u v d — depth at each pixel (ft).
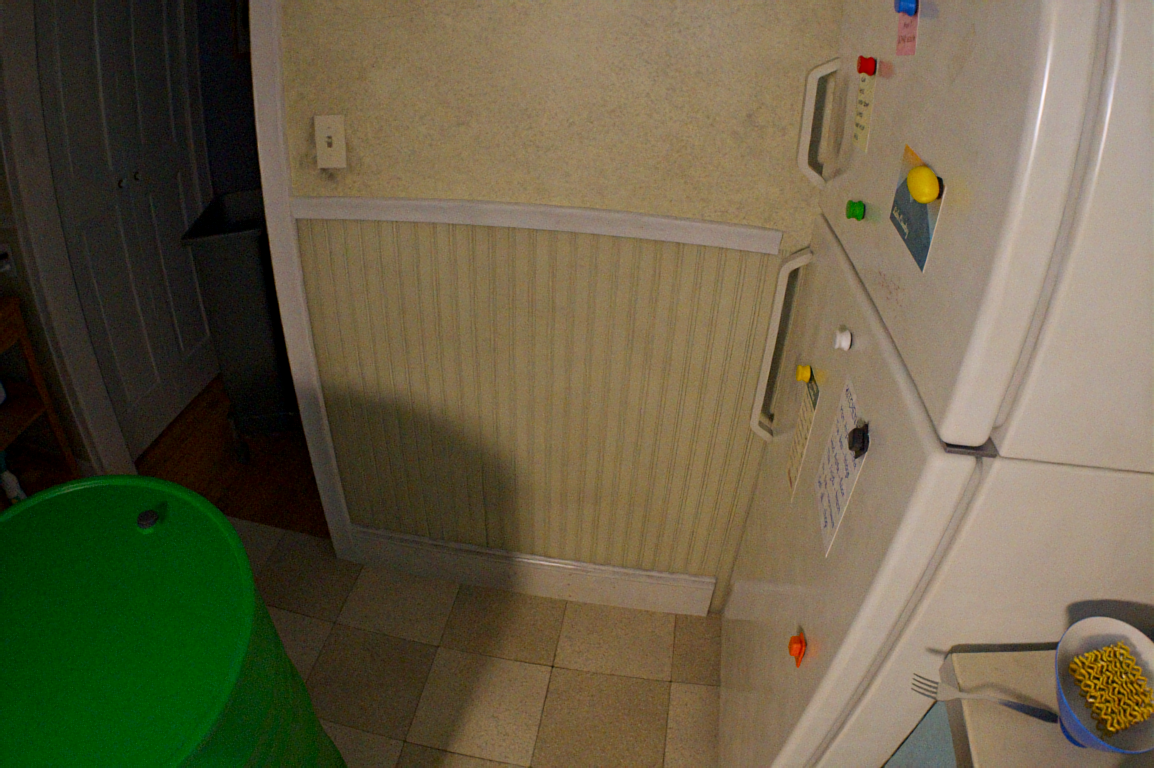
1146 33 1.008
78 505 2.647
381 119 3.969
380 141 4.053
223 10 7.180
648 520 5.447
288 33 3.686
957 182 1.693
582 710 5.070
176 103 6.853
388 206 4.246
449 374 4.960
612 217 4.073
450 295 4.602
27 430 6.417
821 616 2.646
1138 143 1.167
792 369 4.005
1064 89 1.159
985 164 1.499
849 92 2.932
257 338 6.596
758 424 4.358
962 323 1.649
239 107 8.225
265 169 4.208
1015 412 1.659
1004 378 1.594
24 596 2.125
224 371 6.709
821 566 2.789
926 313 1.926
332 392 5.227
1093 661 1.744
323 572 6.130
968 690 1.972
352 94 3.892
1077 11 1.044
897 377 2.171
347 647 5.423
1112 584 1.940
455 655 5.466
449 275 4.520
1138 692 1.571
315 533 6.562
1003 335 1.530
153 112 6.487
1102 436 1.626
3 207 4.691
